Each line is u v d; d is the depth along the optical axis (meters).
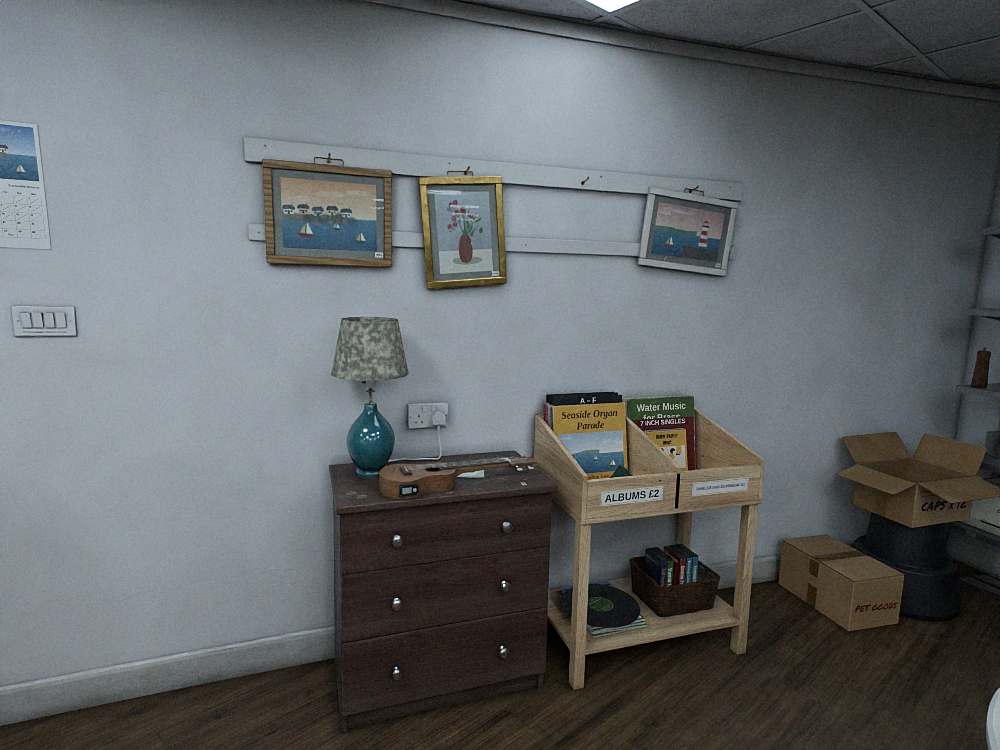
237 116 1.823
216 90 1.796
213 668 2.042
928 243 2.832
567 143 2.179
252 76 1.821
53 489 1.820
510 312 2.208
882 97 2.611
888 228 2.740
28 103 1.662
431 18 1.961
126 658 1.962
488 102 2.063
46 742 1.799
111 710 1.921
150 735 1.821
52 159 1.696
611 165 2.249
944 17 2.070
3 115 1.649
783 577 2.765
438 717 1.900
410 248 2.052
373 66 1.926
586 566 1.980
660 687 2.067
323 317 1.993
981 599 2.740
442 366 2.154
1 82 1.638
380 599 1.783
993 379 2.934
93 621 1.913
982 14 2.049
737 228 2.477
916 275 2.841
